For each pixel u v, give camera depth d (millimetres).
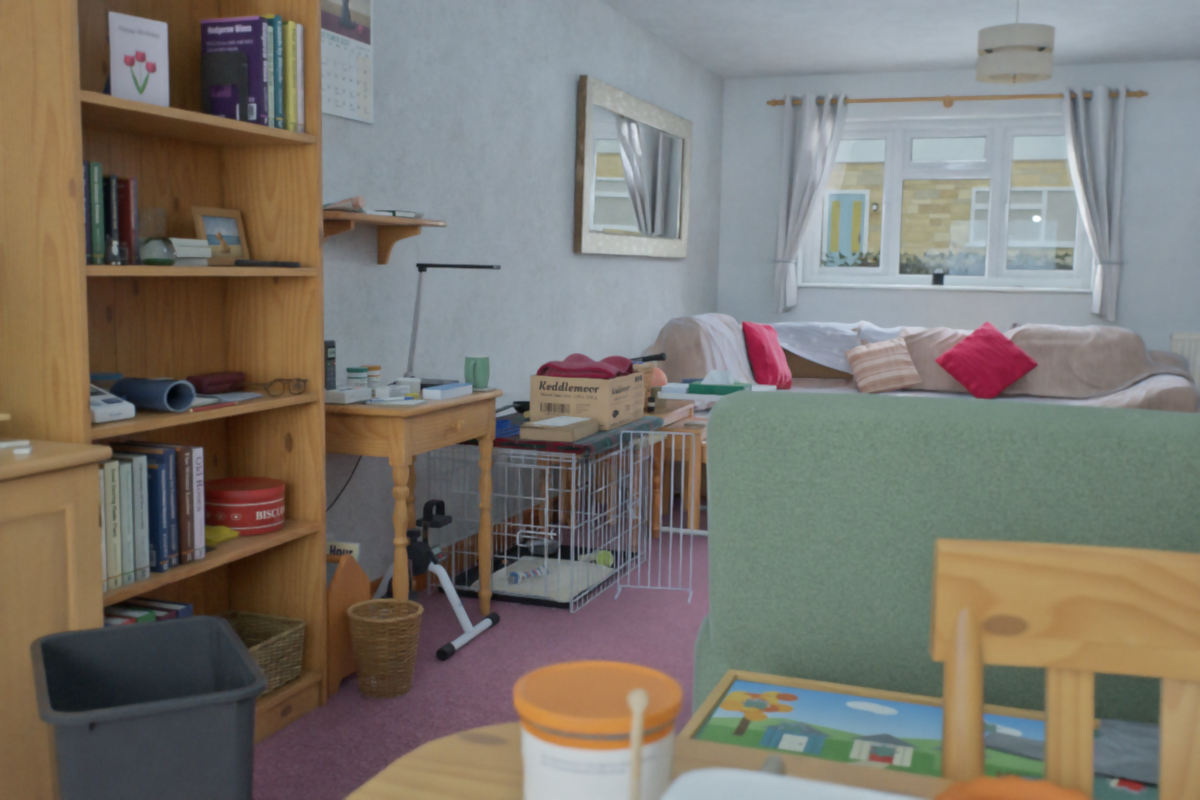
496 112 4375
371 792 789
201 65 2638
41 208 2114
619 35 5588
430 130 3910
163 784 1627
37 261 2129
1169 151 6638
